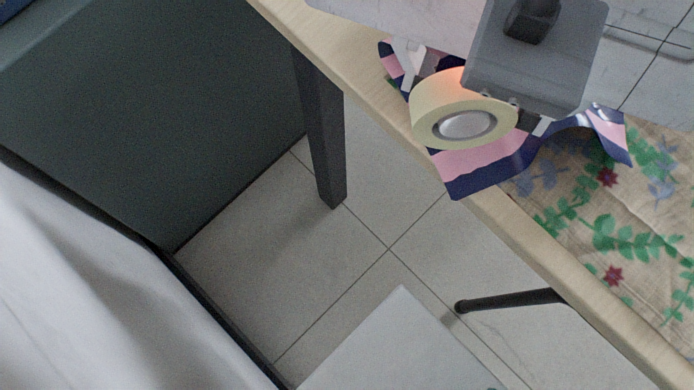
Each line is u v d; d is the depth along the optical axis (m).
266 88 0.939
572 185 0.460
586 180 0.461
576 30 0.193
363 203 1.221
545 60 0.192
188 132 0.854
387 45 0.478
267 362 1.093
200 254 1.192
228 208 1.216
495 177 0.459
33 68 0.552
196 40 0.710
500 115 0.324
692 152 0.467
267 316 1.162
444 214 1.217
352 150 1.250
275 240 1.200
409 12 0.280
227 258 1.190
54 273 0.461
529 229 0.452
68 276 0.488
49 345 0.340
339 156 0.957
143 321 0.585
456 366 0.479
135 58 0.650
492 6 0.194
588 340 1.155
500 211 0.455
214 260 1.189
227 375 0.733
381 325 0.487
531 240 0.450
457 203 1.223
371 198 1.224
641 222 0.453
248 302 1.169
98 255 0.657
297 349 1.147
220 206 1.156
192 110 0.819
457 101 0.308
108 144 0.729
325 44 0.490
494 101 0.310
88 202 0.912
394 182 1.233
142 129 0.761
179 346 0.633
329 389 0.474
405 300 0.492
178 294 0.935
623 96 0.282
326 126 0.805
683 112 0.279
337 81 0.496
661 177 0.462
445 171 0.458
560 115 0.199
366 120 1.267
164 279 0.938
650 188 0.460
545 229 0.451
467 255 1.195
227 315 1.162
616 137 0.462
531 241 0.449
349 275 1.184
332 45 0.490
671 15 0.241
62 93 0.605
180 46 0.695
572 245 0.448
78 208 0.792
